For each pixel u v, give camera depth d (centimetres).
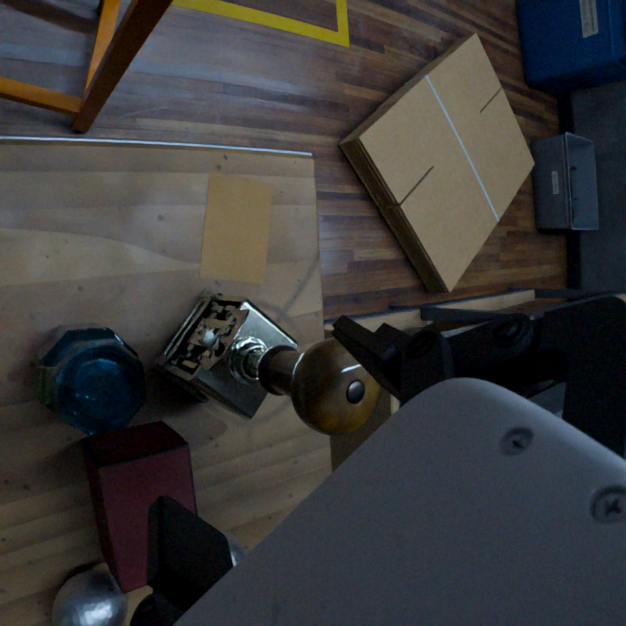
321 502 8.6
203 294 29.4
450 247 168.5
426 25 172.1
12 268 23.0
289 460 34.5
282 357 21.3
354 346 13.7
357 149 144.2
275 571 7.8
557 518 5.2
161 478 23.5
